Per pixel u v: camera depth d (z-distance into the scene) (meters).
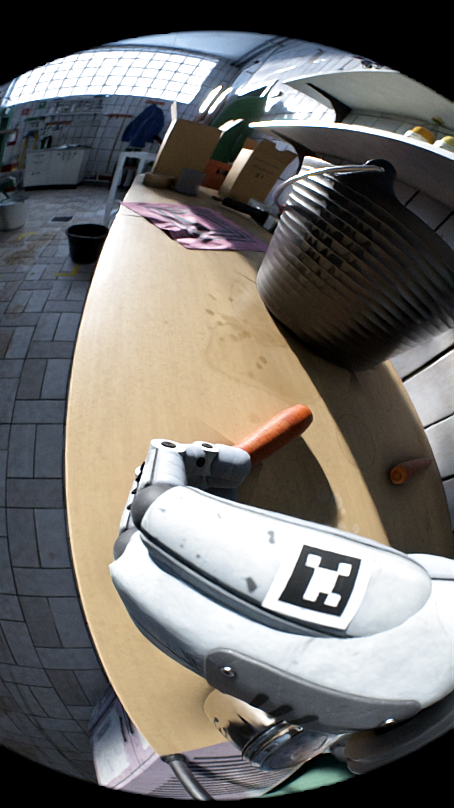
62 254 1.408
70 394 0.166
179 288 0.273
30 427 0.862
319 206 0.166
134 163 2.187
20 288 1.131
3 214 1.129
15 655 0.369
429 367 0.384
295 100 0.369
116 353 0.197
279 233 0.243
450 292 0.142
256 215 0.597
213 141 0.451
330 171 0.121
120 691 0.074
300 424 0.201
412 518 0.251
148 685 0.084
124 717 0.226
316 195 0.160
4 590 0.519
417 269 0.143
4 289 1.079
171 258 0.305
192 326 0.247
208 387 0.217
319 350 0.297
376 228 0.139
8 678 0.264
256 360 0.259
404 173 0.221
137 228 0.327
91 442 0.157
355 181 0.116
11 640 0.406
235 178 0.617
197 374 0.219
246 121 0.677
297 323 0.284
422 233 0.112
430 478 0.317
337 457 0.240
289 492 0.198
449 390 0.345
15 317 1.038
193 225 0.392
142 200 0.424
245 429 0.211
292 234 0.217
